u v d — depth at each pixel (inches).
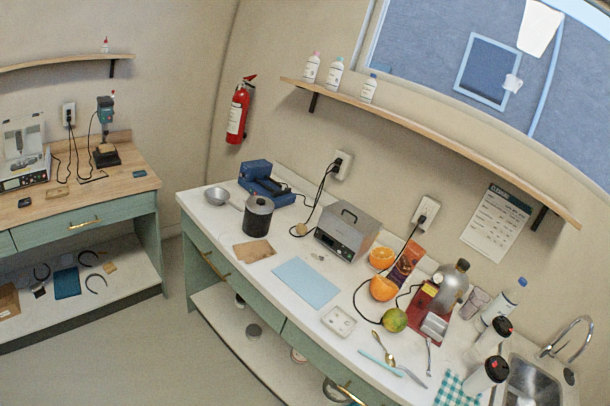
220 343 52.24
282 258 33.90
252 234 35.48
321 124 46.55
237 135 57.25
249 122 58.89
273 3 46.21
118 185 35.91
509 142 27.51
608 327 17.07
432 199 35.96
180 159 66.88
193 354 47.28
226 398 40.84
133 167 42.08
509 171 27.27
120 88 43.40
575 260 22.70
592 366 18.08
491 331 24.57
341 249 36.02
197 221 35.97
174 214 74.36
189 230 39.98
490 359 18.93
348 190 46.19
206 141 70.99
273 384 41.30
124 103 46.06
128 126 49.75
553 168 23.83
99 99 34.45
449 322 30.12
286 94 50.03
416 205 38.72
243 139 61.59
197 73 57.02
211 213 37.81
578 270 22.33
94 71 36.30
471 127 30.62
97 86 38.65
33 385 19.73
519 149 26.76
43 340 29.88
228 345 51.10
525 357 24.83
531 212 26.98
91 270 47.05
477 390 18.58
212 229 34.72
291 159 53.10
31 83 25.14
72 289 39.32
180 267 68.10
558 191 23.82
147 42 42.36
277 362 45.98
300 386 42.27
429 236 38.28
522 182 22.79
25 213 21.67
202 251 38.44
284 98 50.60
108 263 50.56
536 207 26.48
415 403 18.88
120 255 55.07
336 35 39.84
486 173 30.67
